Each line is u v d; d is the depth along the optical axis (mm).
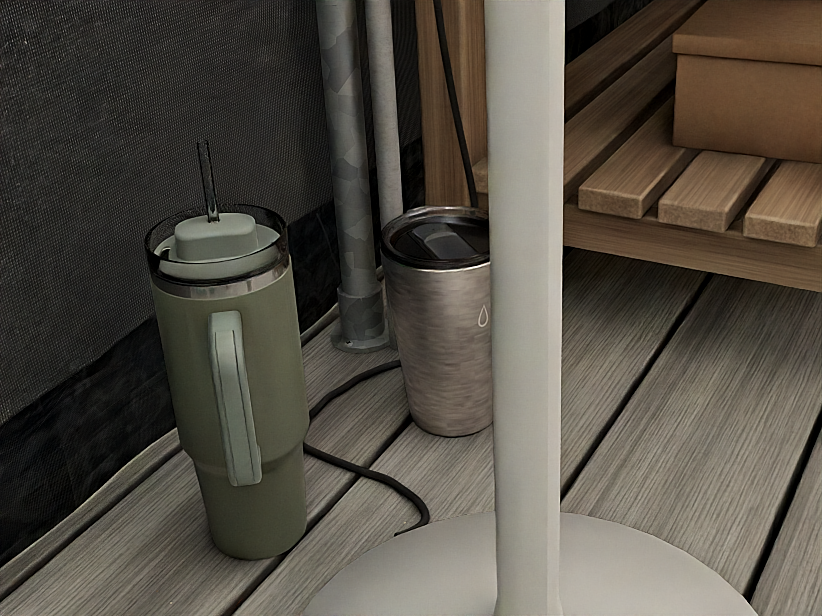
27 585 769
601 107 1098
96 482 850
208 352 687
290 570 769
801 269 880
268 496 752
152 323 852
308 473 862
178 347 694
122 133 774
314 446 892
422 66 950
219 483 745
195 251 685
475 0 927
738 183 923
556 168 501
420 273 811
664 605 687
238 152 886
